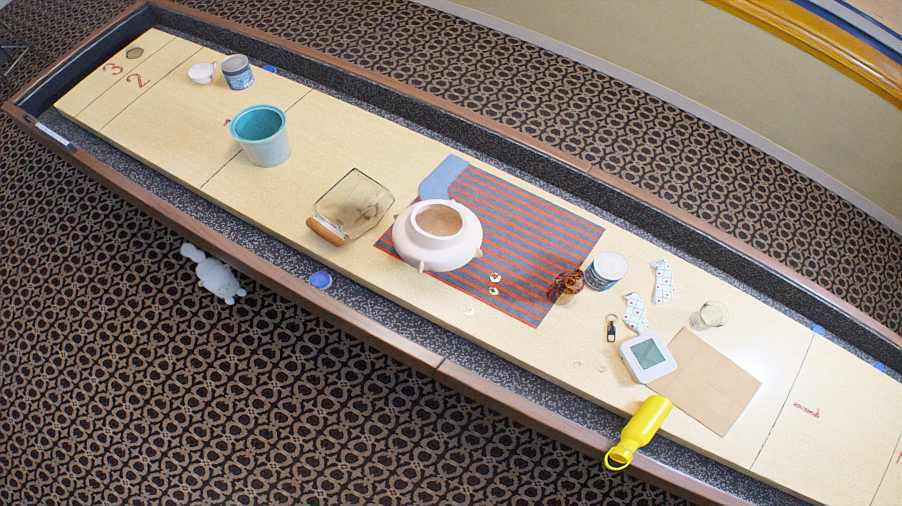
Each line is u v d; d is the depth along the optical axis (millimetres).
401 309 1491
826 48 1795
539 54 2791
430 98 1640
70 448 1845
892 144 1973
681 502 1812
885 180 2167
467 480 1867
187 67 1767
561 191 1664
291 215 1510
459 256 1270
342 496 1830
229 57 1640
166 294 2159
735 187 2450
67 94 1725
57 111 1801
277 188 1547
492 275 1440
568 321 1391
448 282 1430
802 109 2178
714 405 1284
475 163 1595
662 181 2448
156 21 1992
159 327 2095
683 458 1309
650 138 2559
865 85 1818
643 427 1178
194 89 1718
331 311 1341
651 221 1554
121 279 2182
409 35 2833
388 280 1432
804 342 1363
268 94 1705
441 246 1254
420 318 1481
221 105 1685
